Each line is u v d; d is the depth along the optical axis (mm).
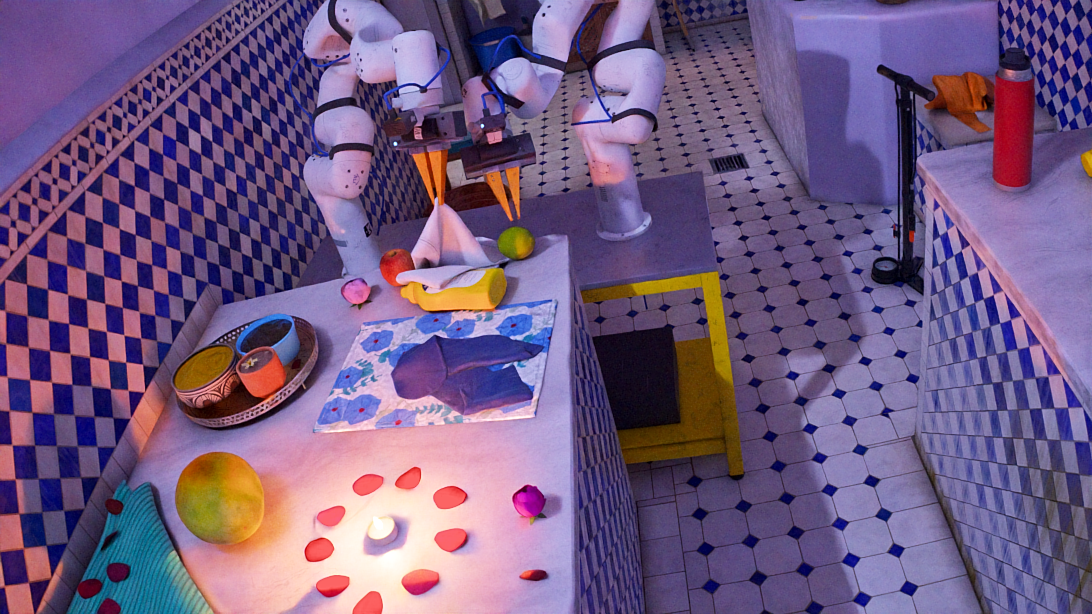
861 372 2150
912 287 2377
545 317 1338
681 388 2065
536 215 1940
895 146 2639
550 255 1501
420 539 1013
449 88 4648
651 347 2068
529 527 989
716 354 1730
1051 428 1079
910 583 1591
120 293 1339
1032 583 1197
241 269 1804
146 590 988
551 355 1259
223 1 1932
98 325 1260
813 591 1649
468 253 1456
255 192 1941
